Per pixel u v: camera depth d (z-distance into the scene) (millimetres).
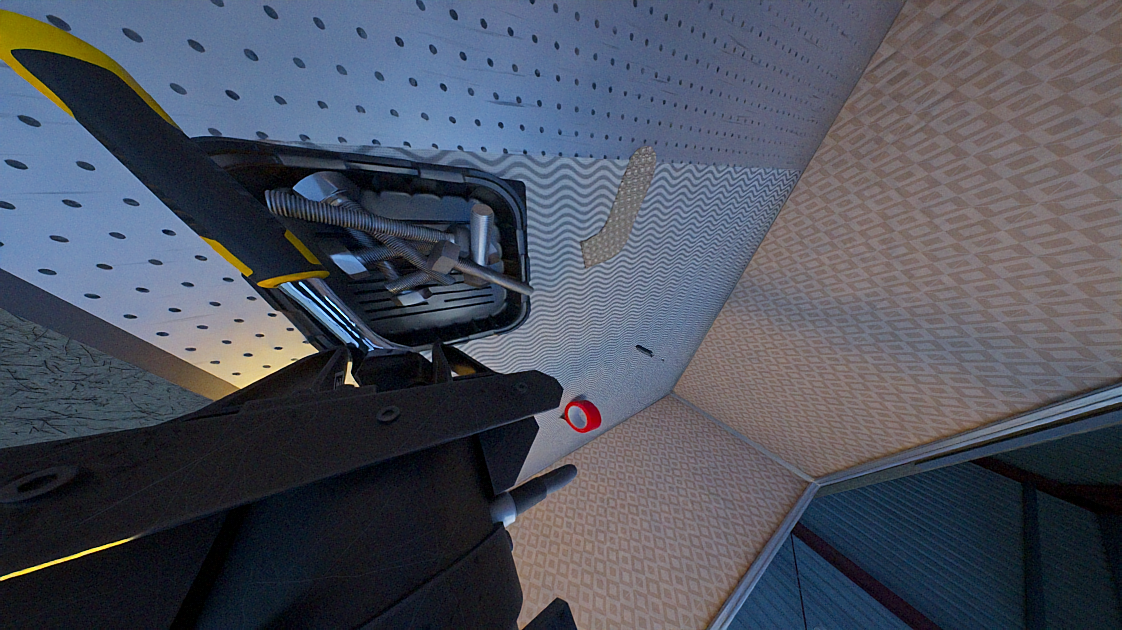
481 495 61
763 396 842
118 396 777
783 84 351
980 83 353
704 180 390
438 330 294
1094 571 3080
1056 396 402
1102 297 344
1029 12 312
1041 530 3481
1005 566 3174
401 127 182
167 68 126
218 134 150
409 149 191
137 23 116
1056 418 402
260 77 141
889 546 3422
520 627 569
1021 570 3117
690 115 304
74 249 144
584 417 804
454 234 201
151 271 164
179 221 157
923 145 409
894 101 414
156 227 154
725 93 310
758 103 349
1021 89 333
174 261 166
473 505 56
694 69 270
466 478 60
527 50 192
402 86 170
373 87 164
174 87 132
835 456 727
